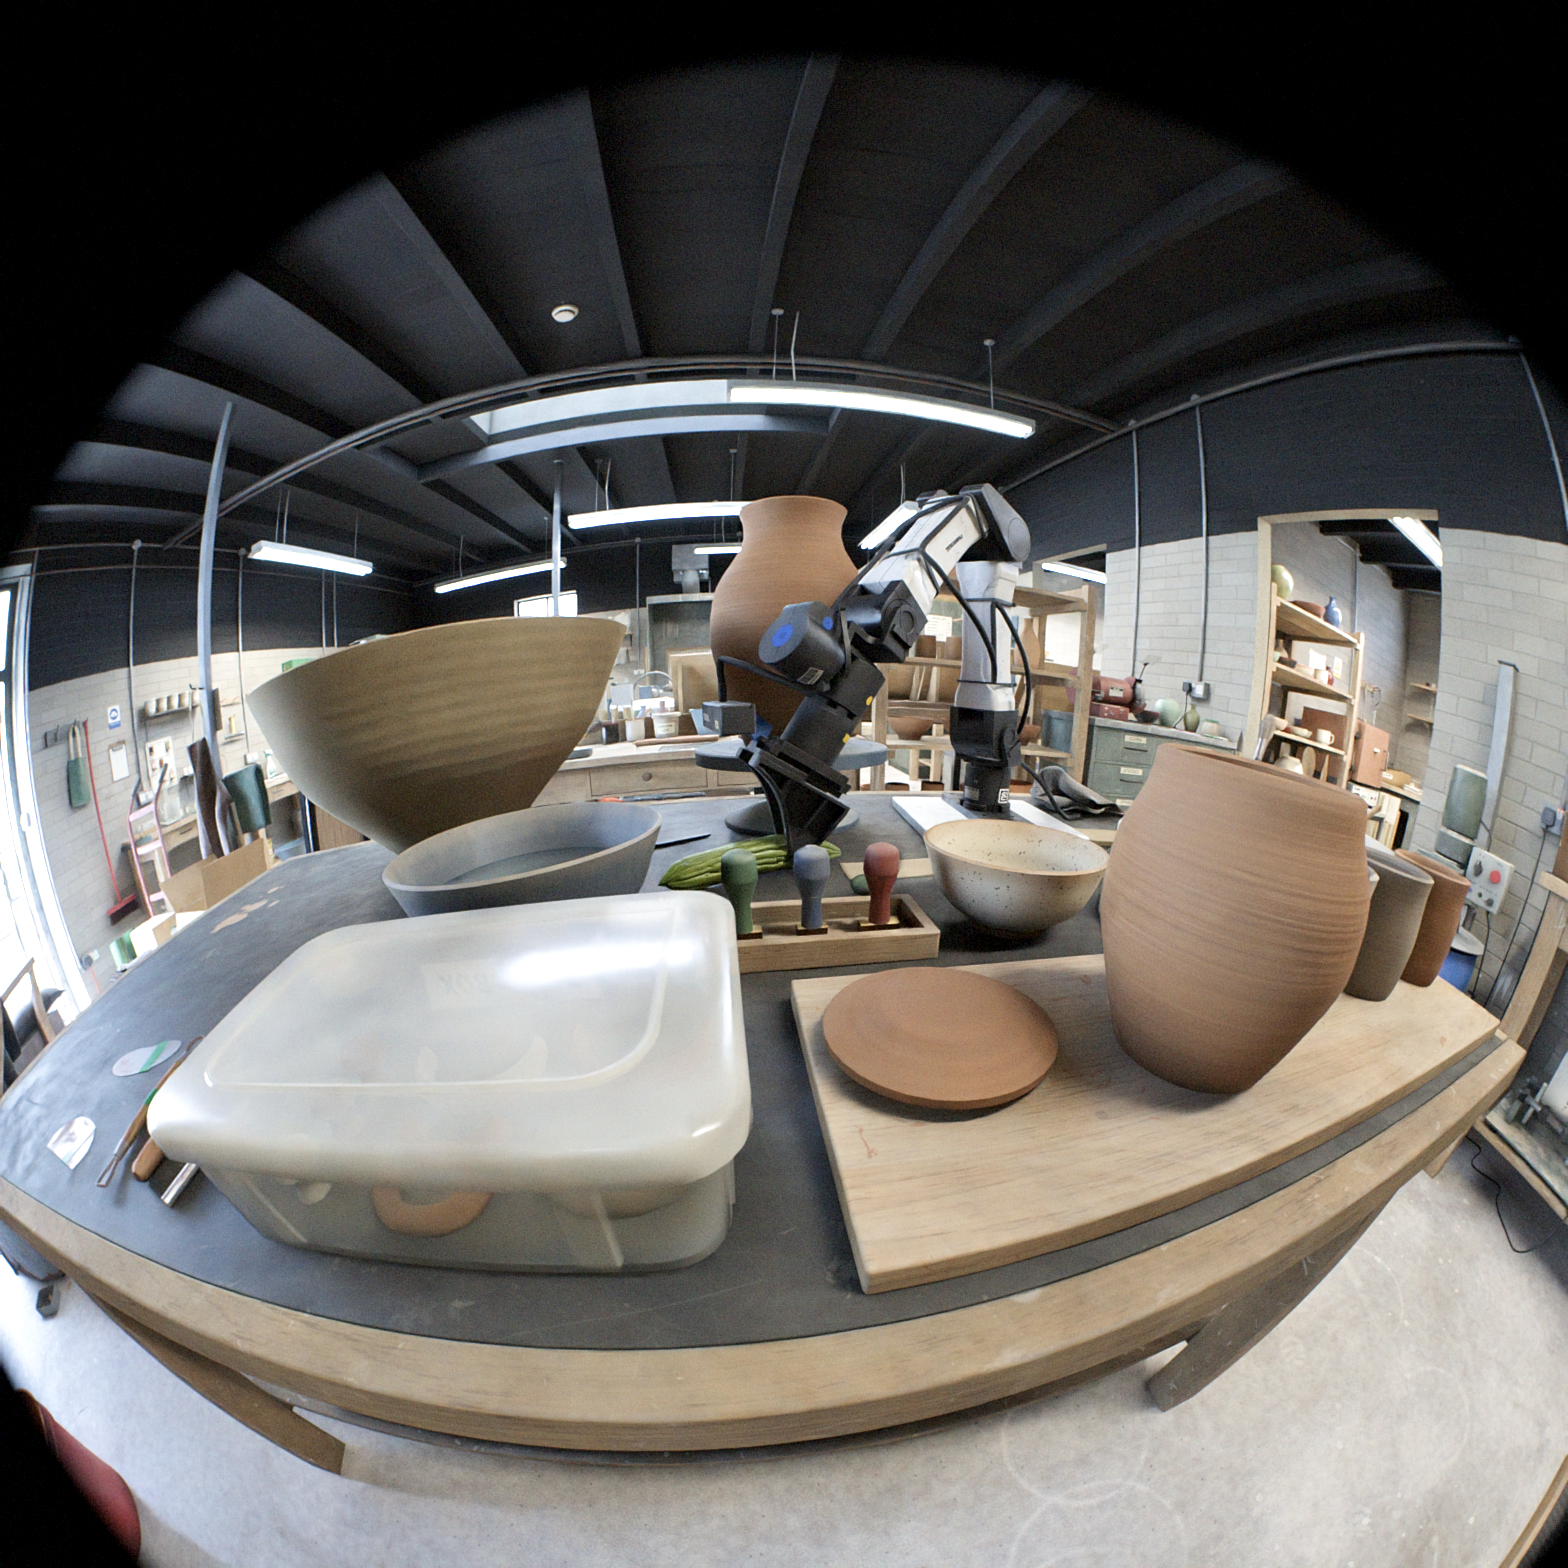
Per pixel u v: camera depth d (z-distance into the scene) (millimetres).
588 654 544
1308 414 1002
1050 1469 587
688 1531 504
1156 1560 403
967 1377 149
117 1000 288
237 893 593
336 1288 143
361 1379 114
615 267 838
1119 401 1960
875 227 800
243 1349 99
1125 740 2081
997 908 398
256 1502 249
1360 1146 215
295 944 419
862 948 391
